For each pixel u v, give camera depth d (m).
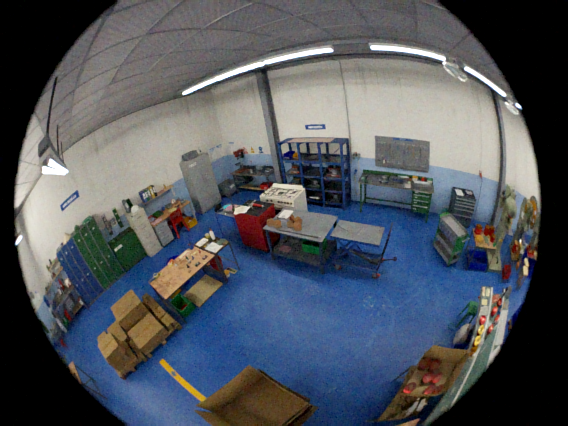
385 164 4.870
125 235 4.686
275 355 2.627
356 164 5.440
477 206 3.720
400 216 4.927
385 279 3.437
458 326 1.956
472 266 2.742
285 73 5.093
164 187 5.822
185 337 3.005
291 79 5.114
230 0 0.814
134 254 4.934
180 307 3.609
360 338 2.592
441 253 3.358
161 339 2.818
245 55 2.856
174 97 5.548
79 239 3.376
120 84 1.781
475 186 3.578
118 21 0.309
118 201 4.715
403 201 5.143
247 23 1.411
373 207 5.522
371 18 1.203
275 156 6.382
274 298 3.610
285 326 3.067
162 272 3.478
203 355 2.688
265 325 3.137
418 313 2.603
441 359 1.237
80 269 3.341
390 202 5.387
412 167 4.478
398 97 3.912
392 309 2.860
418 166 4.444
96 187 4.052
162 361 2.503
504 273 1.815
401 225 4.620
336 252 4.347
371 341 2.489
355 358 2.320
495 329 0.720
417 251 3.779
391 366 1.996
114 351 1.911
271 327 3.088
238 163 7.197
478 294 2.192
